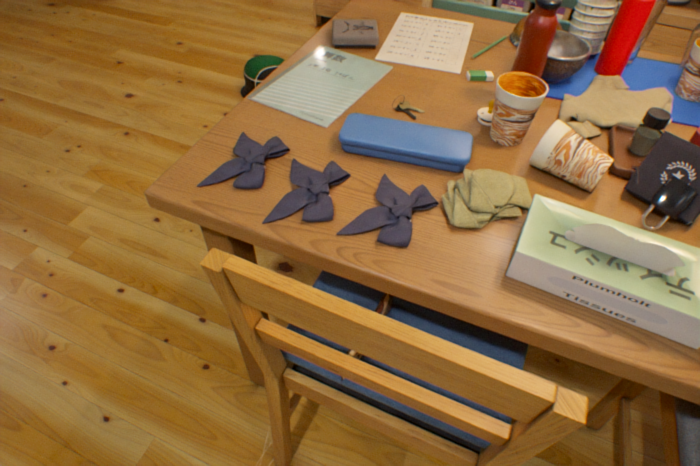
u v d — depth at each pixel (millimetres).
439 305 578
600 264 541
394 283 584
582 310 556
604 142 791
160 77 2258
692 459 694
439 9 1204
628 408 982
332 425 1138
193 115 2038
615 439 1125
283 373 815
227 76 2272
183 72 2294
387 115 831
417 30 1072
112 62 2356
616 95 860
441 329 842
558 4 705
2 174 1750
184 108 2075
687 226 657
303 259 630
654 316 519
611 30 893
